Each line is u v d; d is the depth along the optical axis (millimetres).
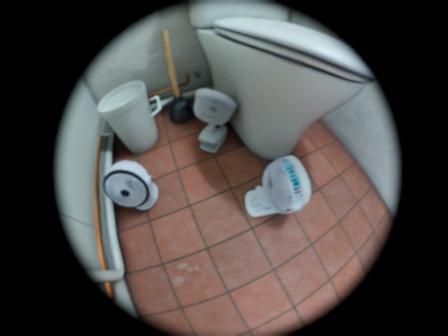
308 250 417
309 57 179
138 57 492
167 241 436
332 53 151
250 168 578
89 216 328
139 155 611
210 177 558
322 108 283
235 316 316
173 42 511
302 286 355
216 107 514
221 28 289
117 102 512
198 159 598
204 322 303
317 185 540
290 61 210
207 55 485
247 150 623
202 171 571
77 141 359
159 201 506
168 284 363
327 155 618
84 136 407
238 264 405
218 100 501
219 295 353
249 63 274
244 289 363
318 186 538
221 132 600
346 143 644
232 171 571
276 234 451
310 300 326
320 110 293
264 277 381
